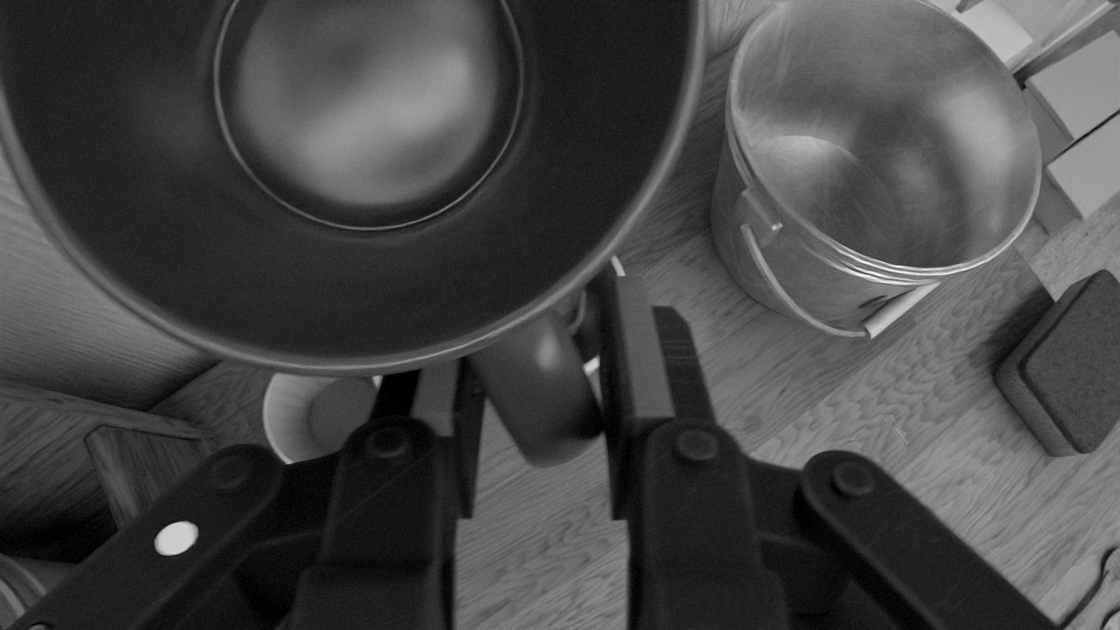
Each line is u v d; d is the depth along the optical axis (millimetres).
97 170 73
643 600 65
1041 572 298
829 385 333
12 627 52
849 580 75
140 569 60
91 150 73
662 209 365
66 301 259
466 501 93
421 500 71
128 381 346
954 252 277
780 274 290
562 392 92
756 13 416
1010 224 236
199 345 66
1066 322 304
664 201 366
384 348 73
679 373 97
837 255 231
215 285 80
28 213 207
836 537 68
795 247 255
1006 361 324
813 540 72
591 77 106
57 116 66
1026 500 309
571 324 291
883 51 294
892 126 328
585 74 109
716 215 332
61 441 234
